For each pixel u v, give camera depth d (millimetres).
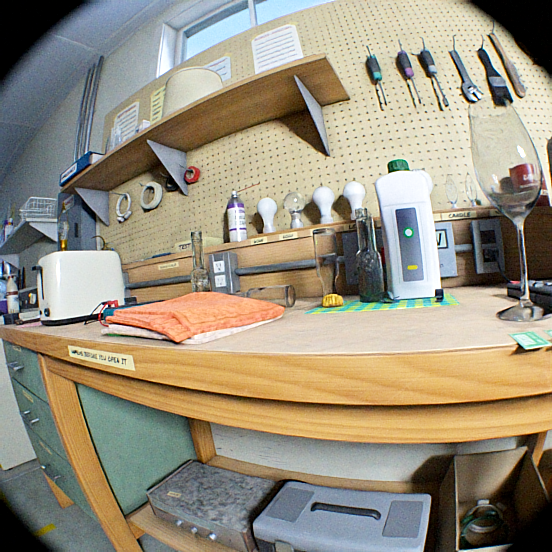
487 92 600
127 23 1173
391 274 501
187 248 953
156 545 794
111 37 1251
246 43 927
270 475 1007
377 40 720
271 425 313
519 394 164
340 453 951
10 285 1299
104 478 687
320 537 491
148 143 905
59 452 660
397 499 569
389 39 702
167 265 993
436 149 708
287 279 805
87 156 994
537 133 549
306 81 689
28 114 1684
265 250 826
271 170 934
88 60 1396
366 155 800
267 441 1077
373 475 901
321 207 793
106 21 1087
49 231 1582
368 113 779
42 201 1860
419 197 462
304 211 900
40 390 641
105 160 976
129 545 672
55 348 458
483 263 549
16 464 1080
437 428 235
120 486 766
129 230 1262
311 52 824
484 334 209
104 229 1358
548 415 182
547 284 279
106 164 1014
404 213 474
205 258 918
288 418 303
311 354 243
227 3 1097
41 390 636
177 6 1129
